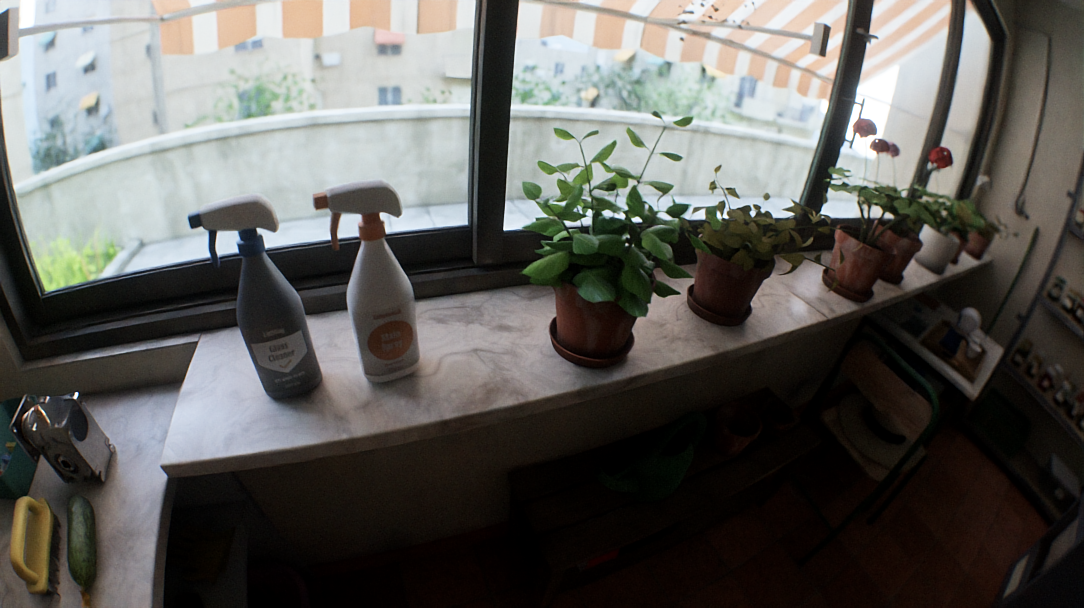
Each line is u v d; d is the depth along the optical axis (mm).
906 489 1418
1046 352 1309
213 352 537
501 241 733
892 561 1126
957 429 1726
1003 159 1443
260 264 400
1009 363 1407
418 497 998
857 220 1189
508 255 756
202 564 580
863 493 1426
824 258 1091
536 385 562
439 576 1126
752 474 1060
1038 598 495
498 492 1122
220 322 584
